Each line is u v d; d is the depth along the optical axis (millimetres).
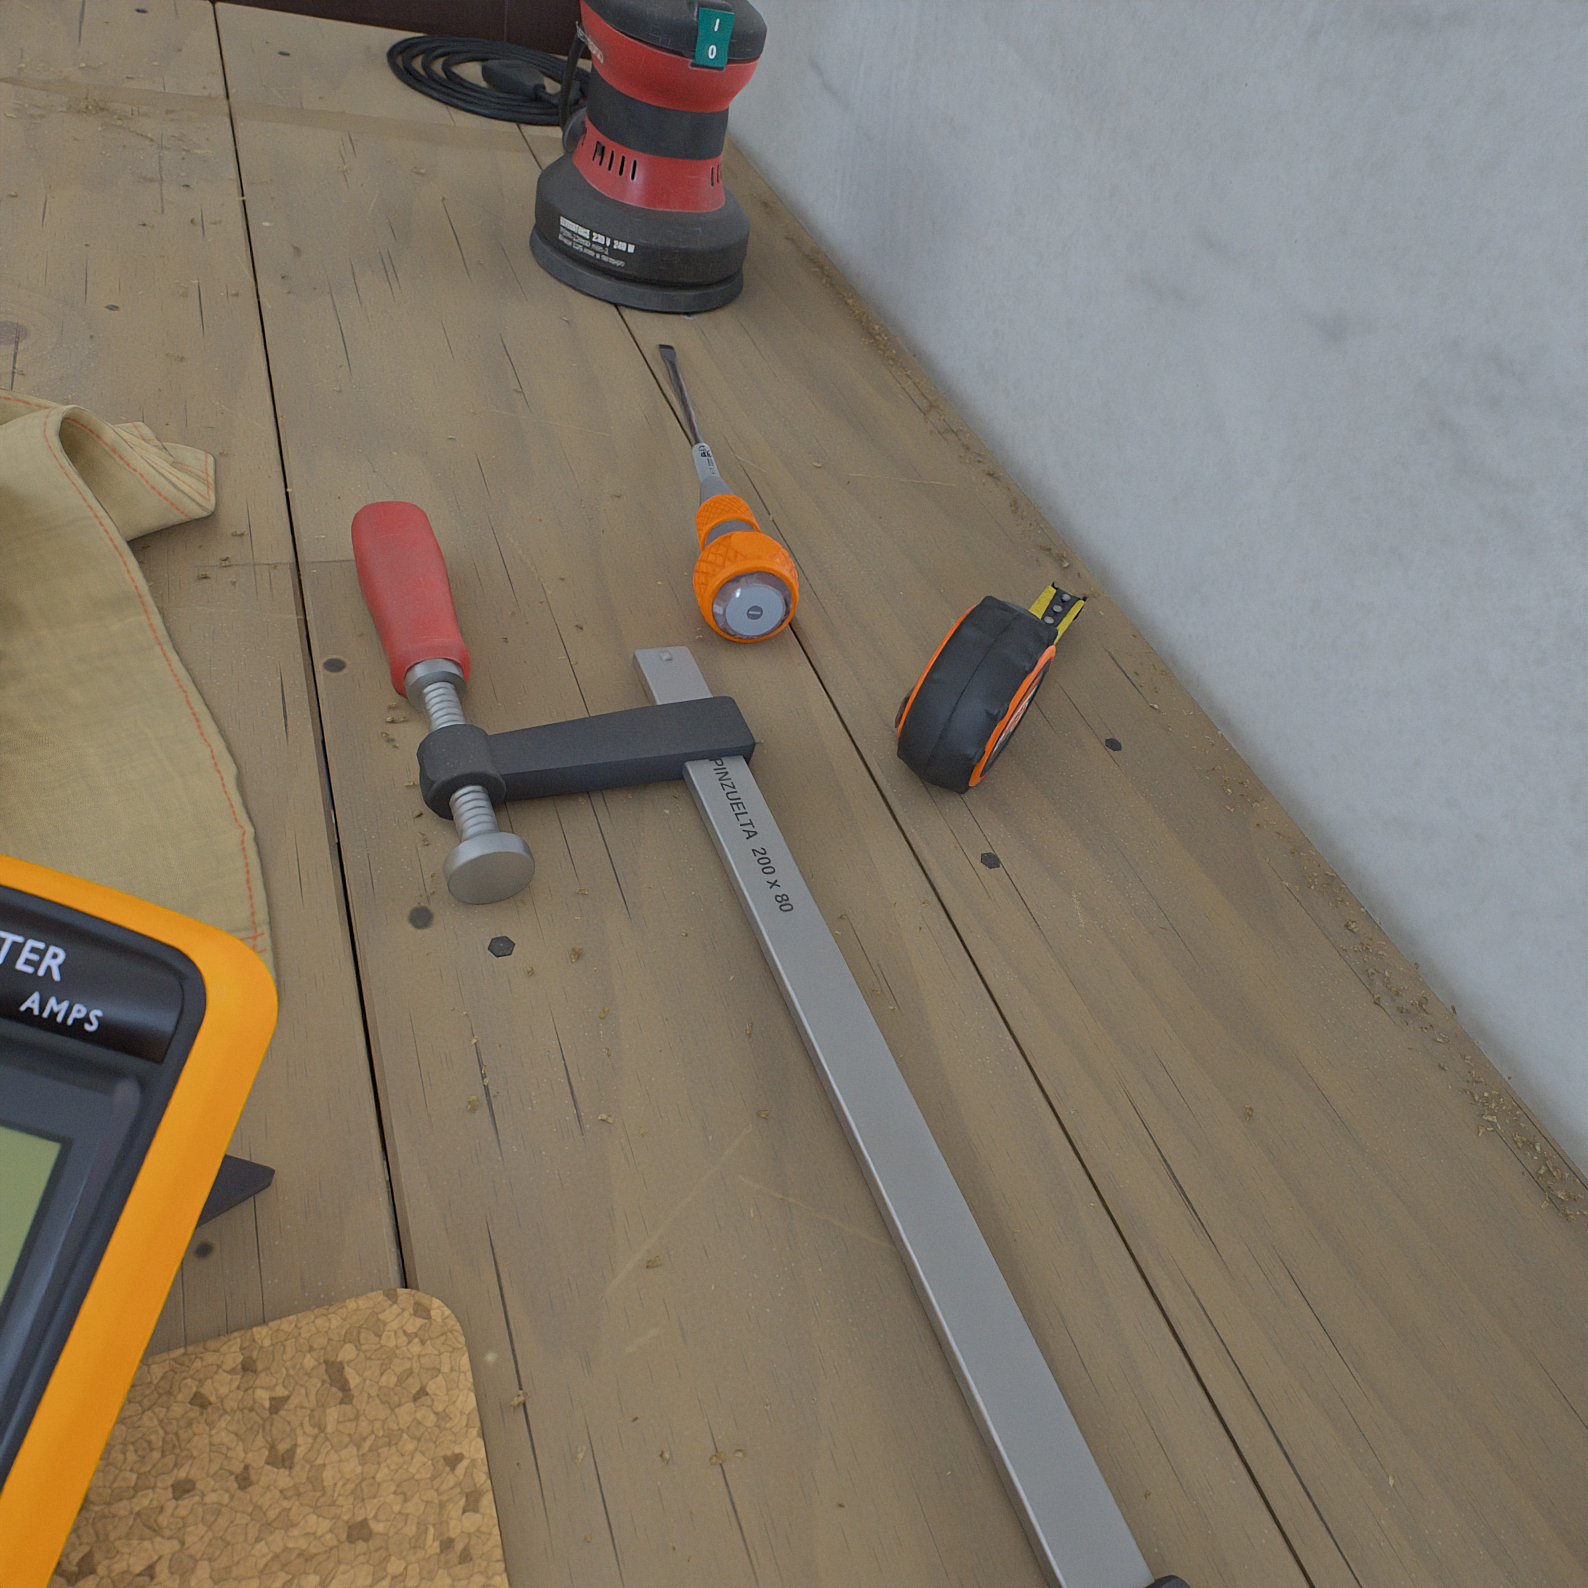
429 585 369
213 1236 245
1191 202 484
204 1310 235
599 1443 235
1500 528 378
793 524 492
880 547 496
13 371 438
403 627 355
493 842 304
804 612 450
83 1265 155
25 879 169
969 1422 255
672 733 359
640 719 360
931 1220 273
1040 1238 290
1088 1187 303
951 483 550
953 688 353
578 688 390
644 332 585
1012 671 352
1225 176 466
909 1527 238
